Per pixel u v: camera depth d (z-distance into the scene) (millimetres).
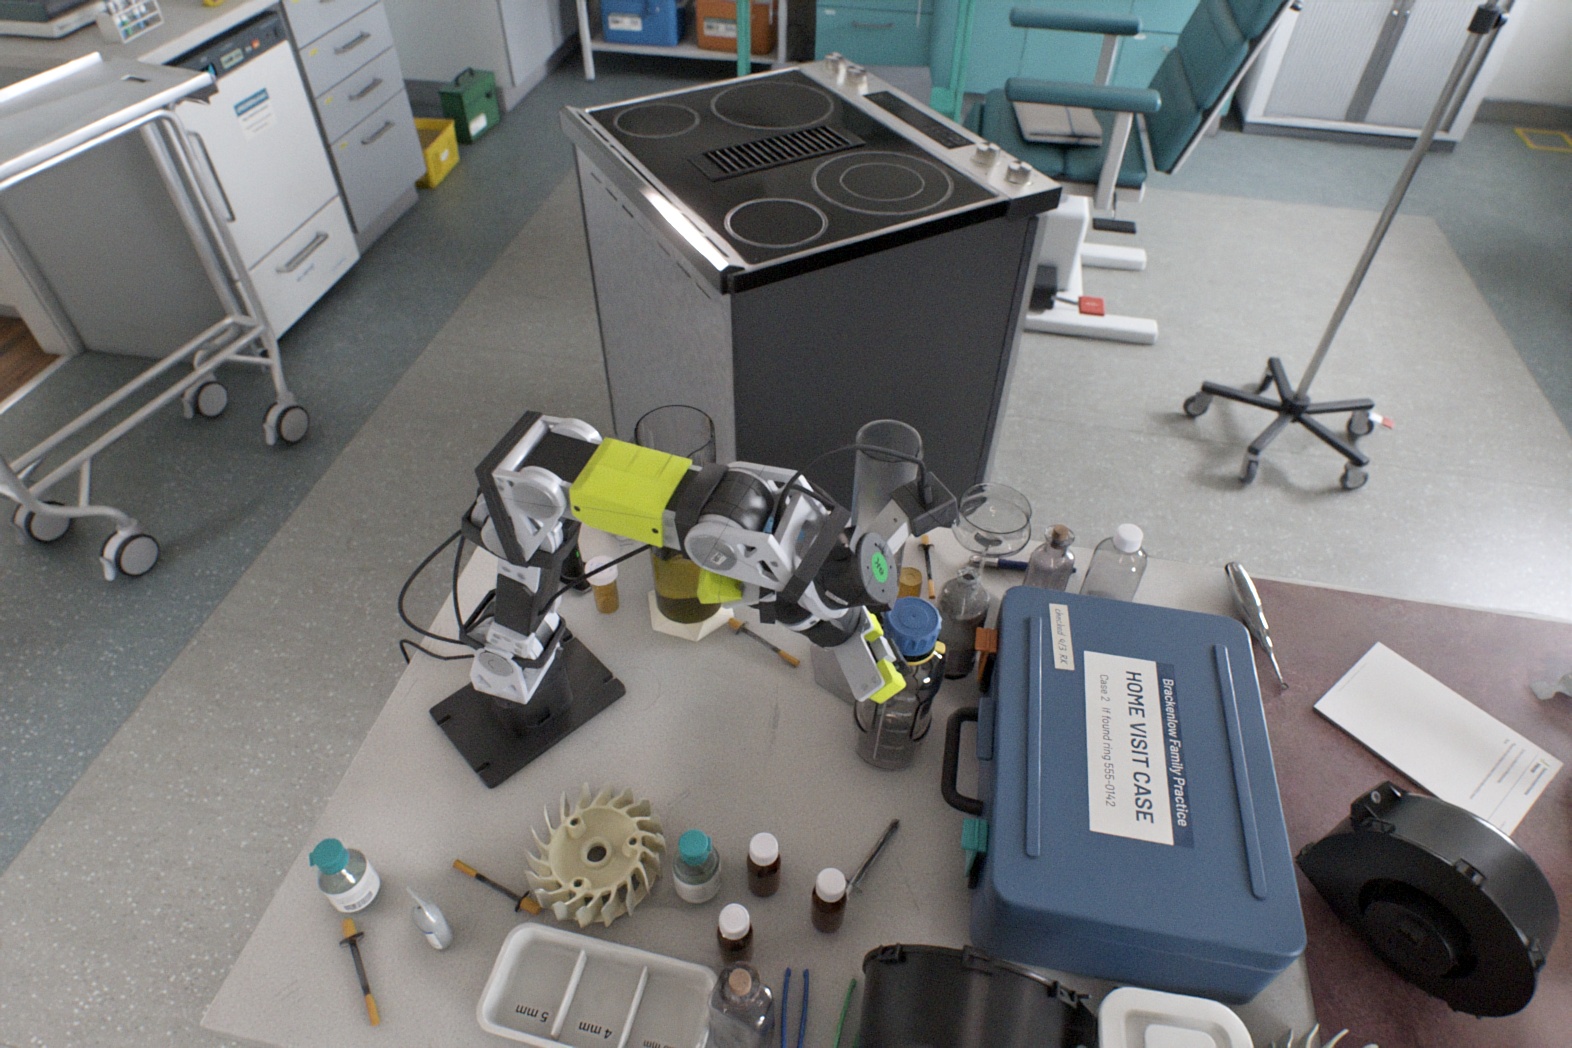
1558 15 3989
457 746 1005
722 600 757
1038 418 2700
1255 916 770
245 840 1767
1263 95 4031
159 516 2378
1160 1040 681
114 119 1894
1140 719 905
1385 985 847
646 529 730
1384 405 2766
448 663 1094
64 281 2708
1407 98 3951
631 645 1116
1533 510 2452
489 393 2753
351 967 851
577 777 991
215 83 2100
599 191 1954
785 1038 804
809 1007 832
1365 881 837
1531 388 2836
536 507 741
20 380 2777
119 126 2007
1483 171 3927
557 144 3984
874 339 1743
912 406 1924
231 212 2520
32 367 2823
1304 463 2575
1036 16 2868
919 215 1646
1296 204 3681
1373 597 1179
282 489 2454
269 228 2734
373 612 2165
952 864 928
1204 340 2994
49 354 2872
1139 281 3246
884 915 891
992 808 842
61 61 2208
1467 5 3684
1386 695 1066
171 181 2265
